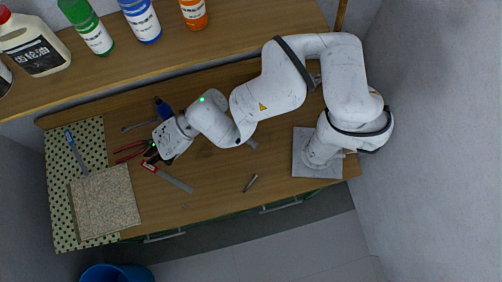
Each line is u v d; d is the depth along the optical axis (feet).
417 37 3.001
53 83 2.339
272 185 3.610
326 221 6.149
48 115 3.767
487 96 2.262
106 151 3.757
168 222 3.491
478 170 2.560
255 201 3.557
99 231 3.401
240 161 3.702
